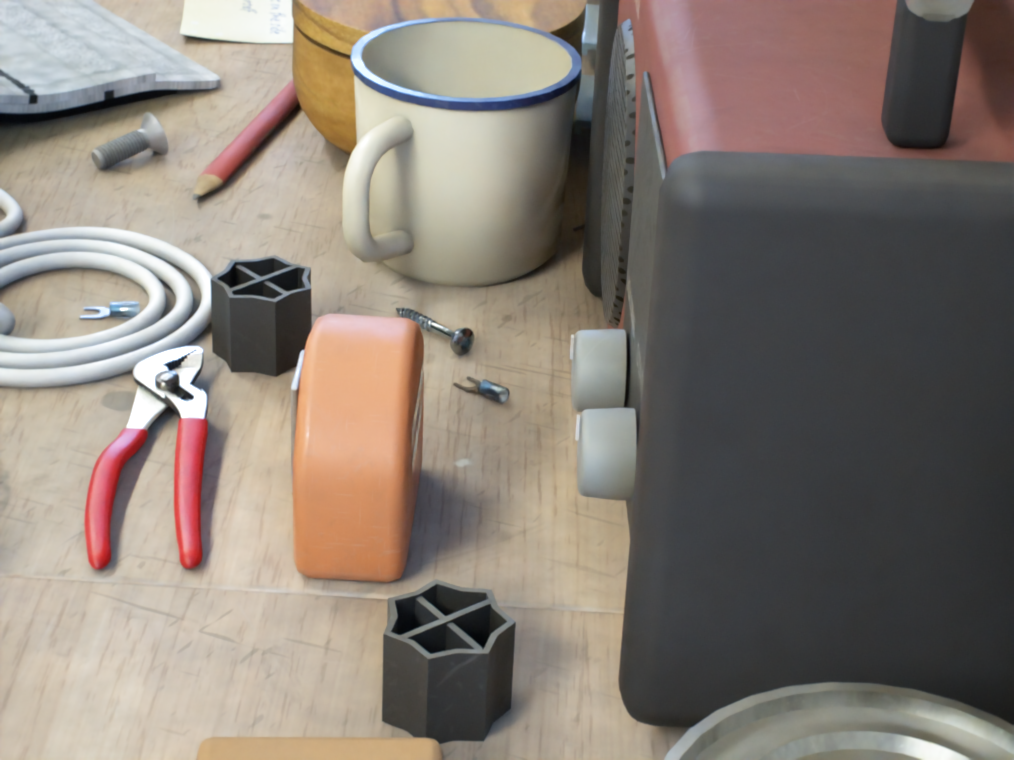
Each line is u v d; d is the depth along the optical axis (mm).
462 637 560
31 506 657
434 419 715
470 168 770
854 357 506
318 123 886
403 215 787
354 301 787
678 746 461
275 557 639
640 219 594
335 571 624
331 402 609
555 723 576
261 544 645
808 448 518
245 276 741
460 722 564
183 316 761
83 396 717
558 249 834
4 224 817
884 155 515
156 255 810
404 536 621
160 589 622
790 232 490
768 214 488
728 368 507
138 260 799
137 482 672
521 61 830
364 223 757
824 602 541
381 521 613
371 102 776
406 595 574
